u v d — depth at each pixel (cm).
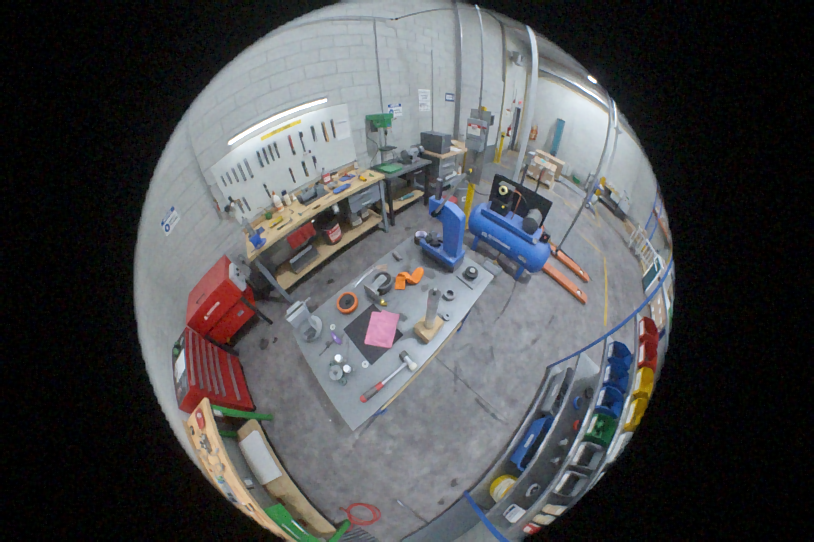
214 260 135.3
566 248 230.0
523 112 460.6
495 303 191.7
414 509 78.0
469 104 271.3
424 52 142.2
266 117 97.2
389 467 105.6
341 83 127.7
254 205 148.5
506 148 547.4
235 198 125.6
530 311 181.4
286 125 122.5
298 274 204.2
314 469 98.7
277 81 79.0
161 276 67.9
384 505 81.2
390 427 127.6
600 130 224.9
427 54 147.3
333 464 104.5
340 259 244.0
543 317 174.8
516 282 206.2
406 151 220.5
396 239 260.5
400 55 132.6
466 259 115.2
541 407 109.5
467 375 150.3
